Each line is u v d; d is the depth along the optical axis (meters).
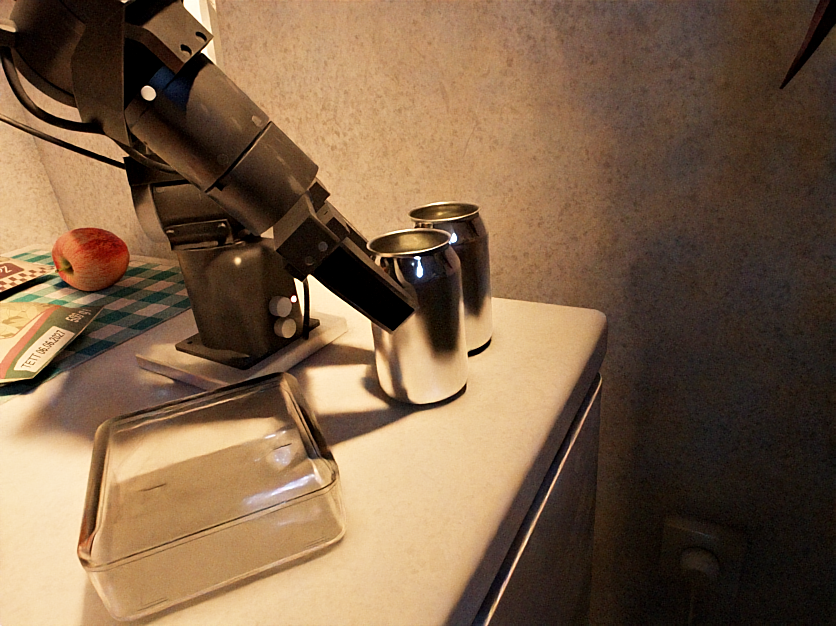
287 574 0.285
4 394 0.478
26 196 0.955
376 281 0.348
